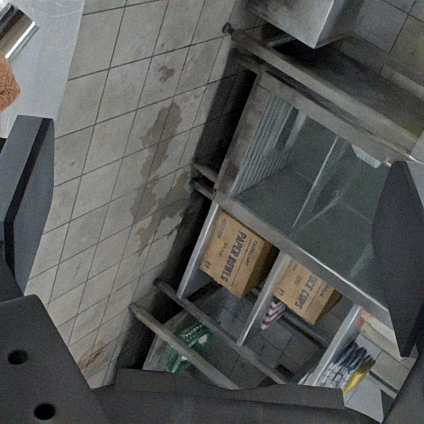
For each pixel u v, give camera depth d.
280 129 2.972
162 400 0.097
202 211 3.492
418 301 0.133
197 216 3.478
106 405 0.095
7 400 0.086
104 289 3.113
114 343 3.577
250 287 3.357
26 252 0.136
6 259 0.126
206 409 0.096
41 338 0.094
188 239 3.559
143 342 3.910
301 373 3.424
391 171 0.158
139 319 3.432
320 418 0.098
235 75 2.924
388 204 0.157
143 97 2.462
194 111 2.821
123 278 3.206
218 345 4.074
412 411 0.093
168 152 2.847
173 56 2.463
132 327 3.647
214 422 0.095
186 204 3.287
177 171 3.012
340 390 0.103
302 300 3.152
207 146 3.105
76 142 2.298
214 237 3.282
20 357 0.093
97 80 2.196
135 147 2.616
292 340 3.756
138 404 0.095
